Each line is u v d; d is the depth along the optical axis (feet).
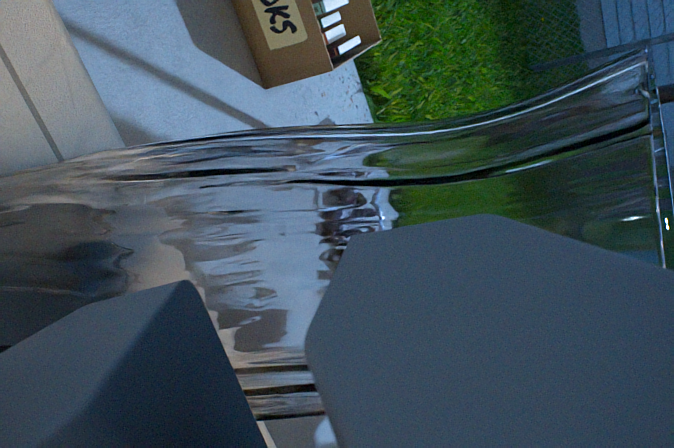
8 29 0.684
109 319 0.173
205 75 4.418
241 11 4.762
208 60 4.461
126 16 3.825
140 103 3.860
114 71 3.704
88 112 0.767
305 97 5.576
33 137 0.699
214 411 0.193
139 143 3.823
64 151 0.732
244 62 4.832
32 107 0.700
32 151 0.696
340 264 0.165
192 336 0.191
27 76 0.699
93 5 3.613
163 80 4.051
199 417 0.179
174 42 4.173
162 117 4.013
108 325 0.167
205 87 4.406
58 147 0.725
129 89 3.793
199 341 0.197
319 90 5.805
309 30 4.582
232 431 0.206
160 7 4.088
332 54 4.879
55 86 0.729
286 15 4.601
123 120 3.730
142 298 0.186
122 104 3.735
